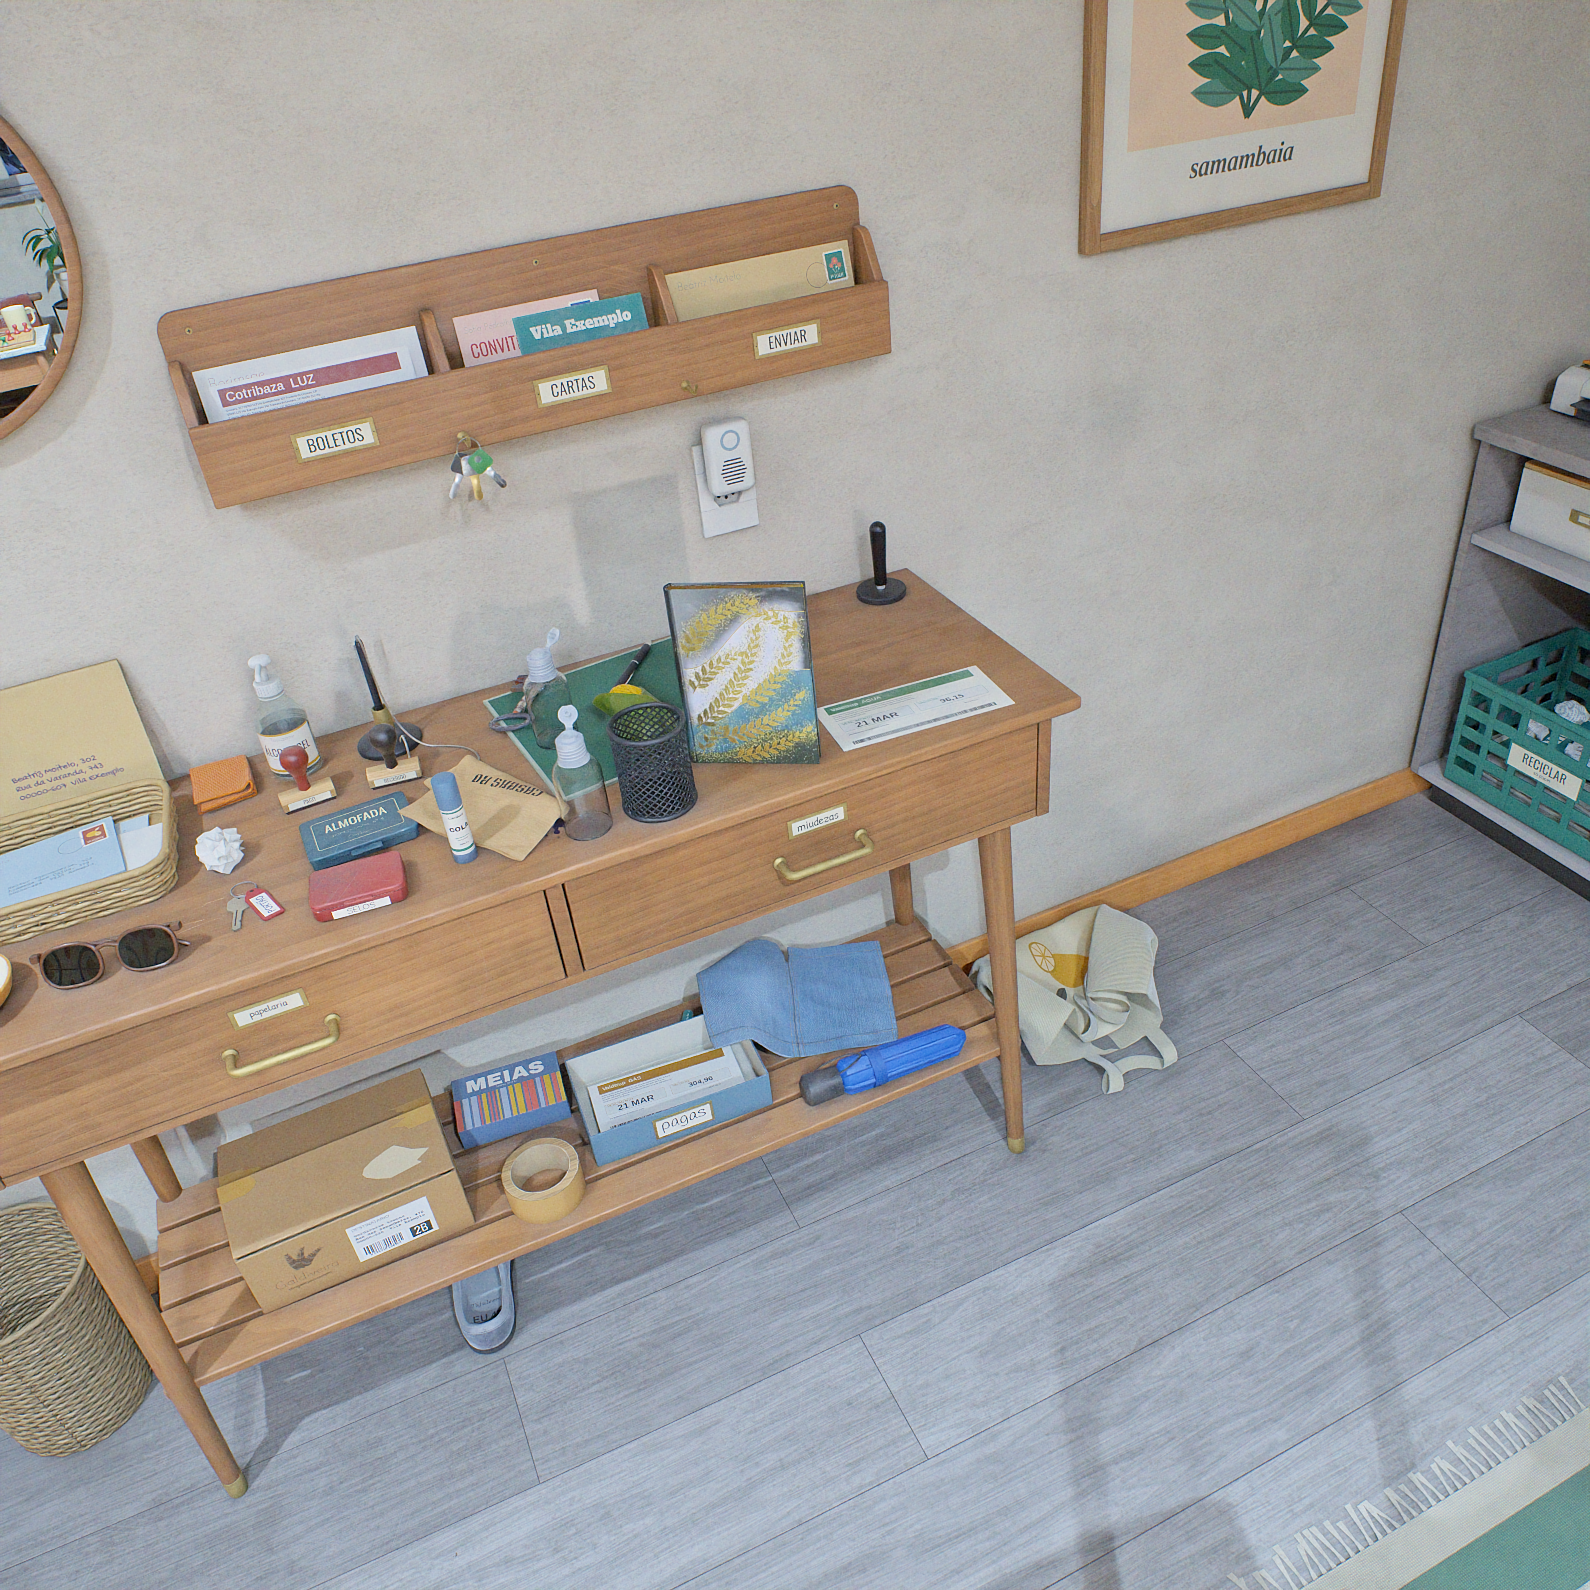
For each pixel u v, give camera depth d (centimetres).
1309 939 222.2
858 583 173.2
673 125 135.4
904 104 144.5
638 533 157.4
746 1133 170.2
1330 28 160.5
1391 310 189.8
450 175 129.0
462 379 132.0
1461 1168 180.6
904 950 198.4
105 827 137.0
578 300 138.9
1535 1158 180.6
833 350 147.6
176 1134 172.8
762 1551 146.8
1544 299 202.0
